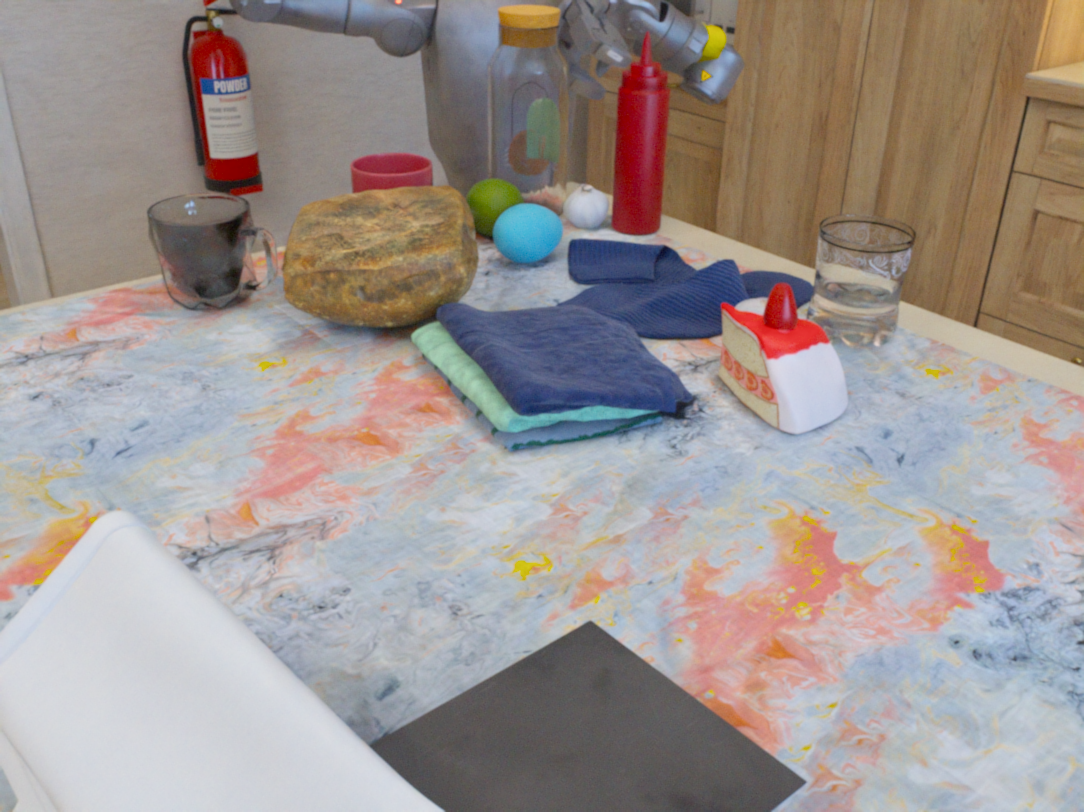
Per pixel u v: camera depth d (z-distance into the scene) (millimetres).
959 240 2252
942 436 780
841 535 668
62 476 714
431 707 531
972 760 506
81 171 2673
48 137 2593
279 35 2863
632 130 1103
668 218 1216
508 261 1084
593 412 771
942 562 644
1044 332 2161
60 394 816
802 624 592
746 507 694
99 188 2717
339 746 373
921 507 697
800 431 772
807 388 773
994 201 2162
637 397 756
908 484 721
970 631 589
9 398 810
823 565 640
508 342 817
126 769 403
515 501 696
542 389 733
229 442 757
